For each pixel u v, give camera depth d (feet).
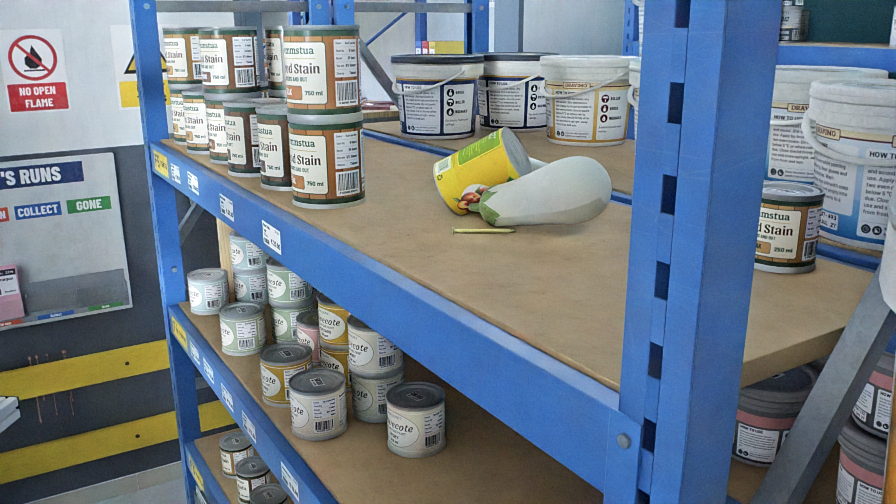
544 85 5.692
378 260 2.673
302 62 3.196
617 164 4.412
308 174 3.330
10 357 9.101
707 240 1.338
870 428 3.074
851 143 2.681
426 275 2.463
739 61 1.271
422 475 3.586
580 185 2.770
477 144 3.095
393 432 3.748
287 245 3.233
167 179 5.114
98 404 9.799
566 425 1.768
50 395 9.453
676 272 1.401
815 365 3.845
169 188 5.617
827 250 2.772
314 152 3.293
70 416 9.645
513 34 11.951
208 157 4.709
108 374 9.680
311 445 3.846
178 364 5.976
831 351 2.024
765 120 1.345
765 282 2.382
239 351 4.890
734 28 1.246
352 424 4.050
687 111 1.322
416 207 3.382
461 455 3.754
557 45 12.295
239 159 4.067
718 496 1.557
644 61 1.387
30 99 8.554
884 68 7.319
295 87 3.248
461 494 3.439
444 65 5.185
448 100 5.299
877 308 1.881
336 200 3.361
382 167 4.340
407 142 5.356
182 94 4.801
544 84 5.326
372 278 2.554
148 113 5.413
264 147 3.719
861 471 3.117
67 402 9.584
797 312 2.131
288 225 3.184
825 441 1.844
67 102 8.764
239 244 5.629
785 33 8.744
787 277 2.428
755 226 1.402
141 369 9.892
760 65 1.302
